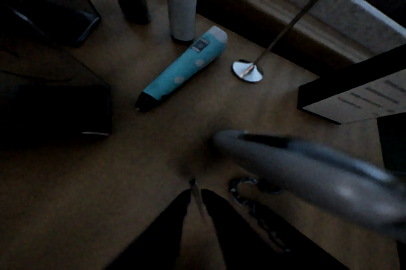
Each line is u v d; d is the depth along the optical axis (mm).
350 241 120
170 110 112
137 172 90
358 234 125
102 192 81
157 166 95
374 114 136
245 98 141
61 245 69
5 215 67
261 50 179
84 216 75
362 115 142
